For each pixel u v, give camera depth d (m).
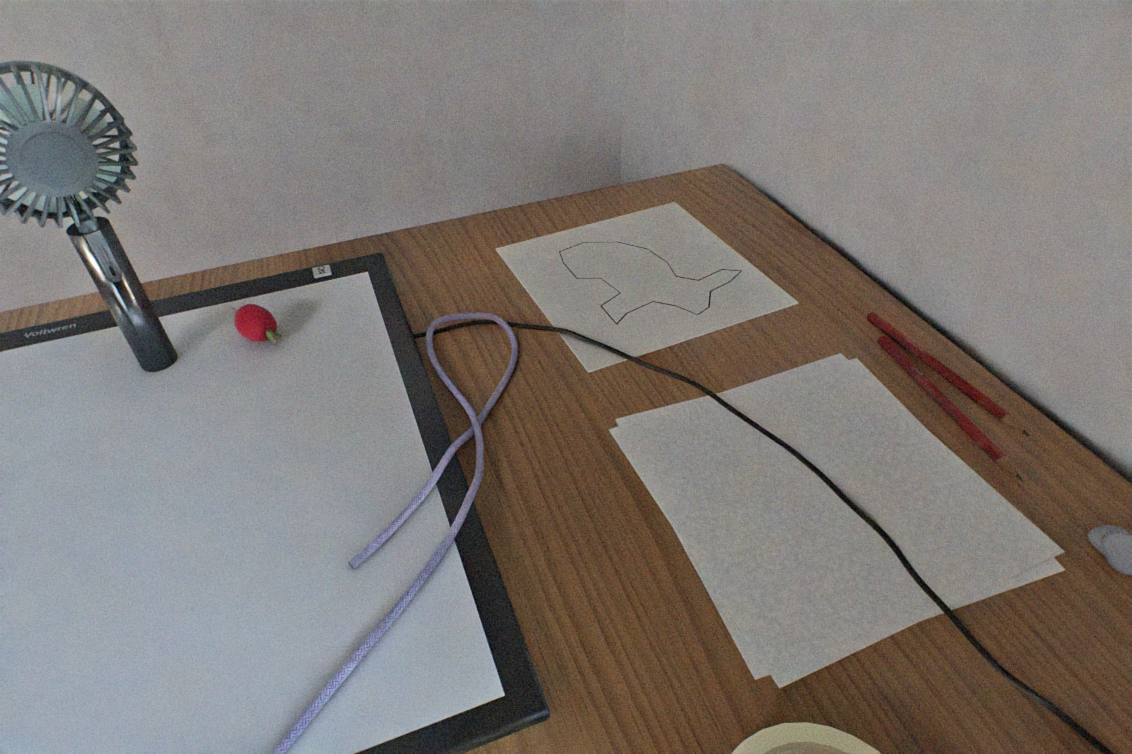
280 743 0.349
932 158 0.594
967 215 0.576
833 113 0.691
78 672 0.384
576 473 0.497
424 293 0.664
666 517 0.467
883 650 0.396
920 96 0.589
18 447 0.510
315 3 0.894
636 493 0.482
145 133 0.916
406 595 0.408
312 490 0.475
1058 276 0.516
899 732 0.364
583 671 0.391
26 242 0.945
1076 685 0.379
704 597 0.423
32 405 0.543
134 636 0.399
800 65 0.717
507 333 0.609
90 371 0.571
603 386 0.563
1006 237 0.548
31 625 0.406
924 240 0.625
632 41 1.045
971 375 0.562
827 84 0.688
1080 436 0.533
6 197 0.443
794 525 0.457
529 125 1.099
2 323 0.644
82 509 0.467
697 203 0.779
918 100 0.592
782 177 0.792
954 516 0.459
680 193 0.797
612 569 0.439
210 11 0.860
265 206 1.029
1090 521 0.457
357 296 0.640
